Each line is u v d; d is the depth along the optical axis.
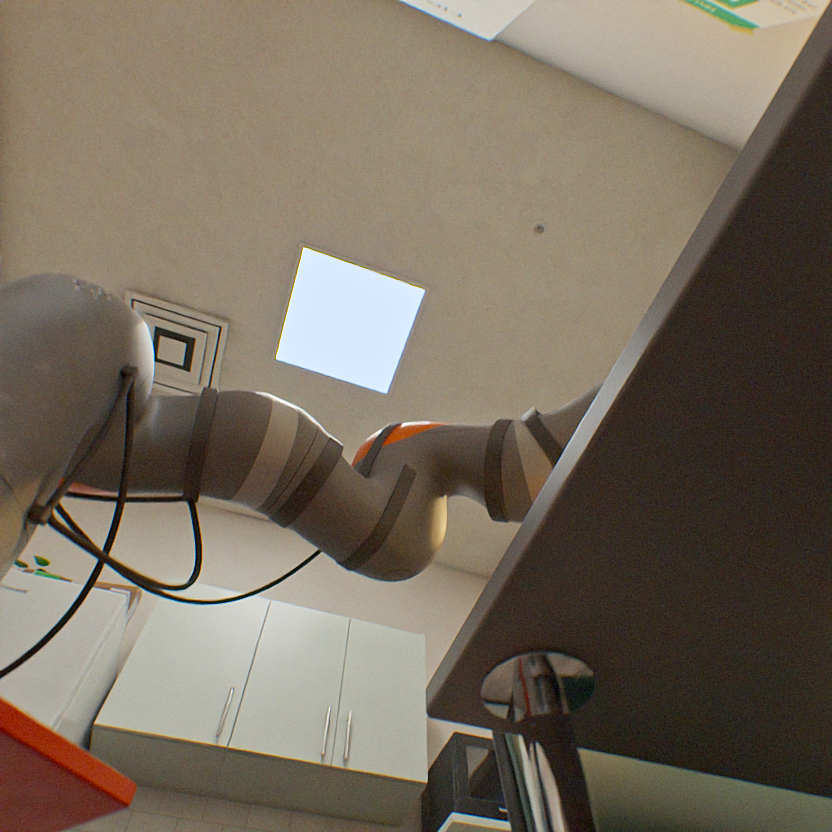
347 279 2.454
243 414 0.604
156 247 2.381
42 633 1.557
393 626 2.842
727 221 0.259
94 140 2.170
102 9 1.962
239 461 0.594
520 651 0.413
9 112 2.117
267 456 0.604
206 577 2.693
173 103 2.111
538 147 2.209
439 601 3.099
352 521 0.639
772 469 0.331
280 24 1.993
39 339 0.443
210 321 2.529
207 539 2.890
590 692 0.433
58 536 2.596
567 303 2.538
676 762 0.493
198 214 2.316
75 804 0.275
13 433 0.397
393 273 2.455
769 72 1.080
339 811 2.011
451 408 2.808
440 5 0.846
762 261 0.268
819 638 0.410
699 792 0.542
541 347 2.647
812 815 0.573
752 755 0.489
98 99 2.100
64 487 0.426
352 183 2.265
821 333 0.288
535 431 0.663
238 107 2.122
